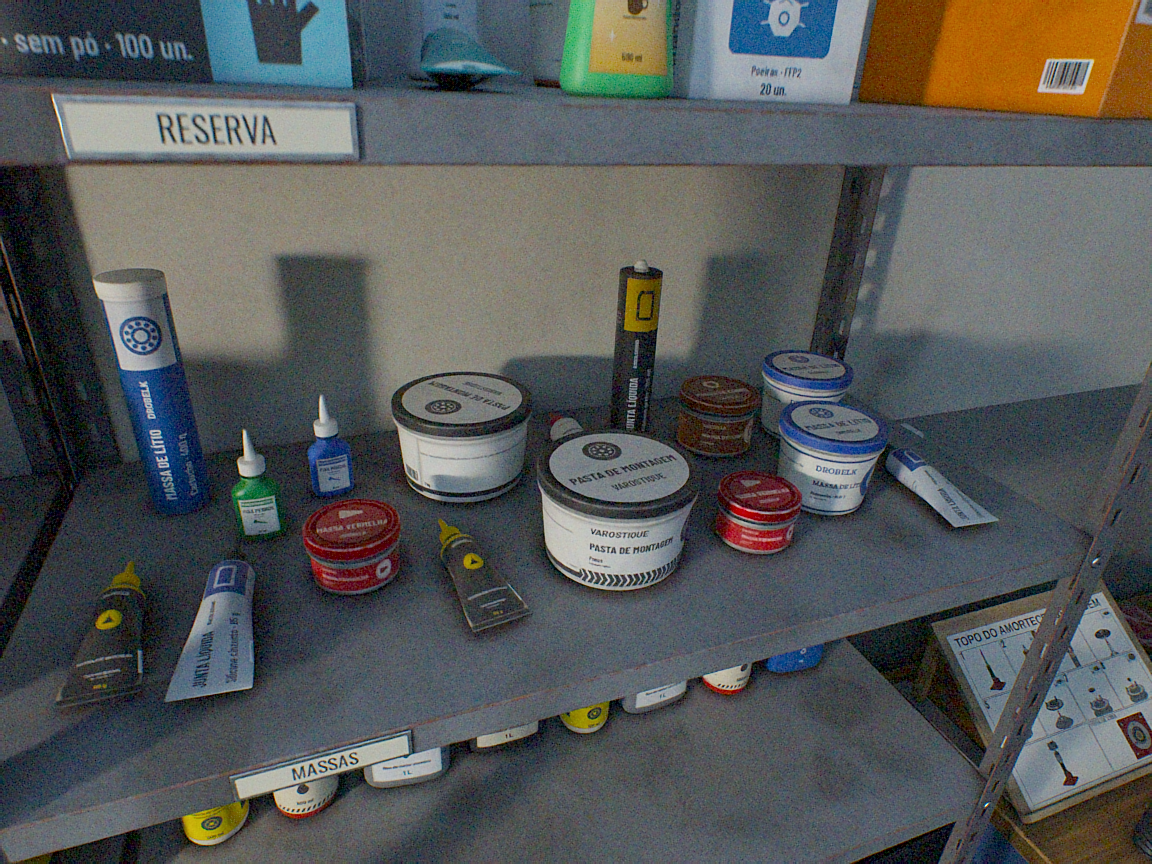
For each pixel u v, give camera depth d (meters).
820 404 0.813
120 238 0.724
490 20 0.758
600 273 0.929
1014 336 1.265
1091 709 1.343
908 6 0.626
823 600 0.648
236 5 0.372
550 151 0.368
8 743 0.479
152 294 0.638
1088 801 1.255
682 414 0.891
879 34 0.656
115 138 0.300
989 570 0.699
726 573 0.677
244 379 0.827
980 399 1.306
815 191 0.991
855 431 0.753
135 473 0.791
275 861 0.798
